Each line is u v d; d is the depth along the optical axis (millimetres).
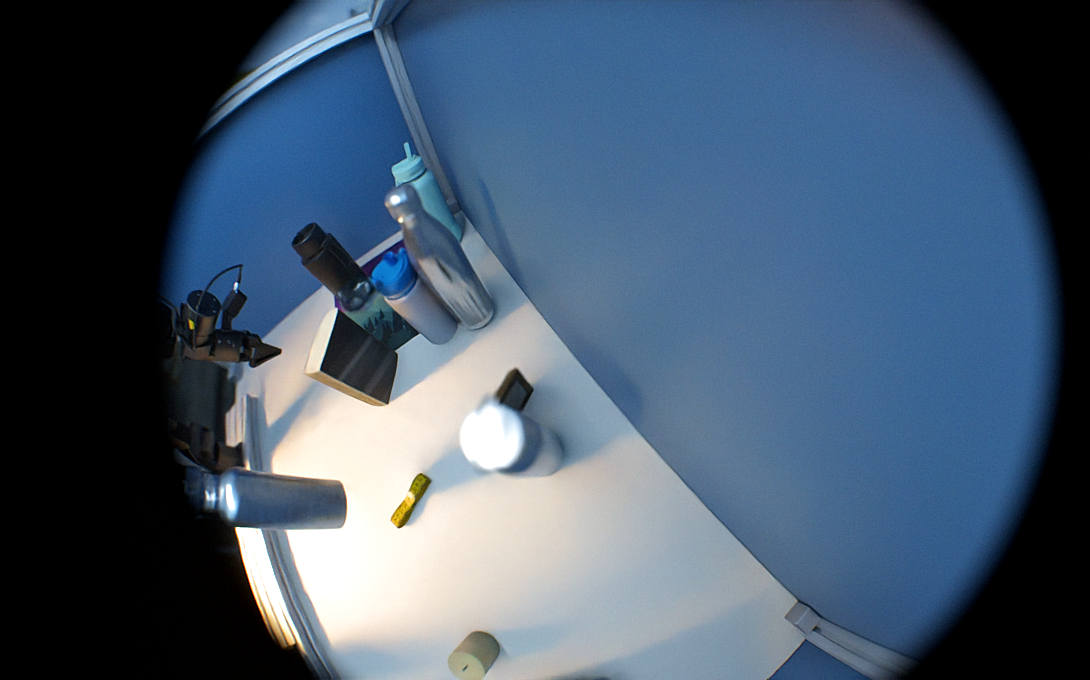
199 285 250
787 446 134
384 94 388
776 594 289
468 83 187
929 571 63
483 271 585
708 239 105
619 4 60
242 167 236
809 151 55
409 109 438
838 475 107
